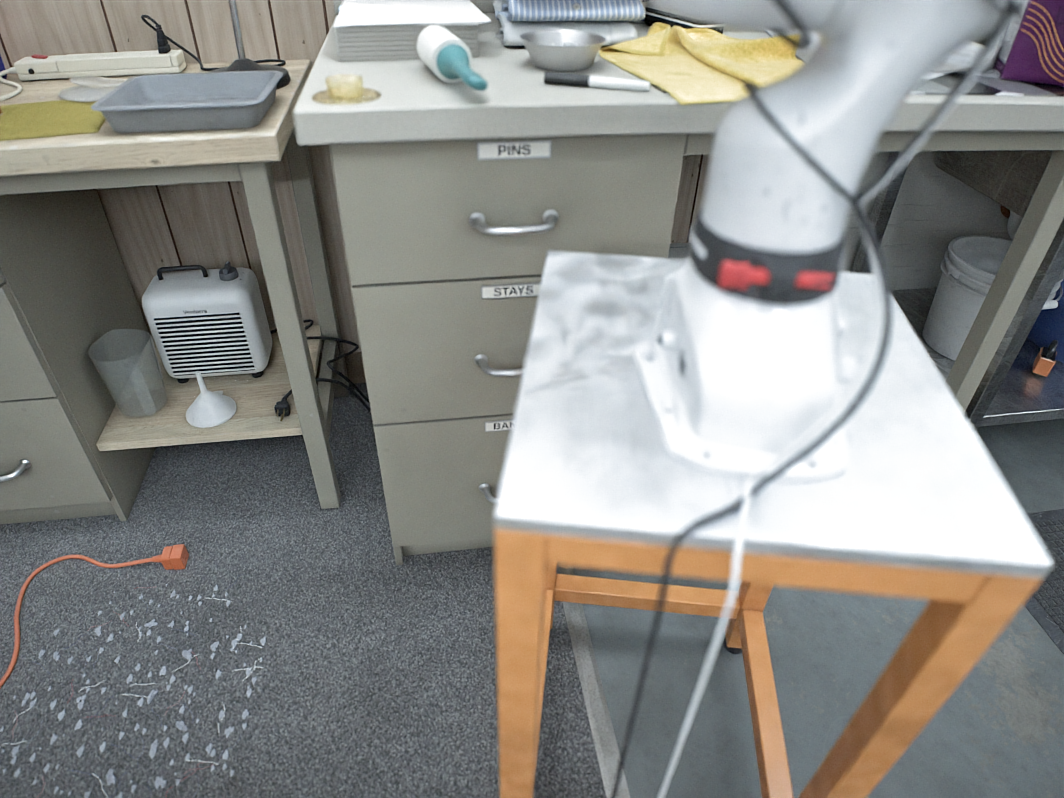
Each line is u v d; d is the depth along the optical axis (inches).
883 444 21.45
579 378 23.92
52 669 45.49
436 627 49.02
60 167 36.63
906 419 22.46
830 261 19.99
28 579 50.89
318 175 58.17
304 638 48.05
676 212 65.43
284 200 59.04
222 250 60.93
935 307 63.70
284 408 54.50
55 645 46.93
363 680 45.66
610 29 41.23
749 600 43.76
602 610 50.41
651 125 32.82
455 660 46.99
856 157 18.22
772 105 18.27
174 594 50.57
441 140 33.12
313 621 49.16
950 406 23.06
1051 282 48.58
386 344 39.85
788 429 19.90
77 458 50.59
